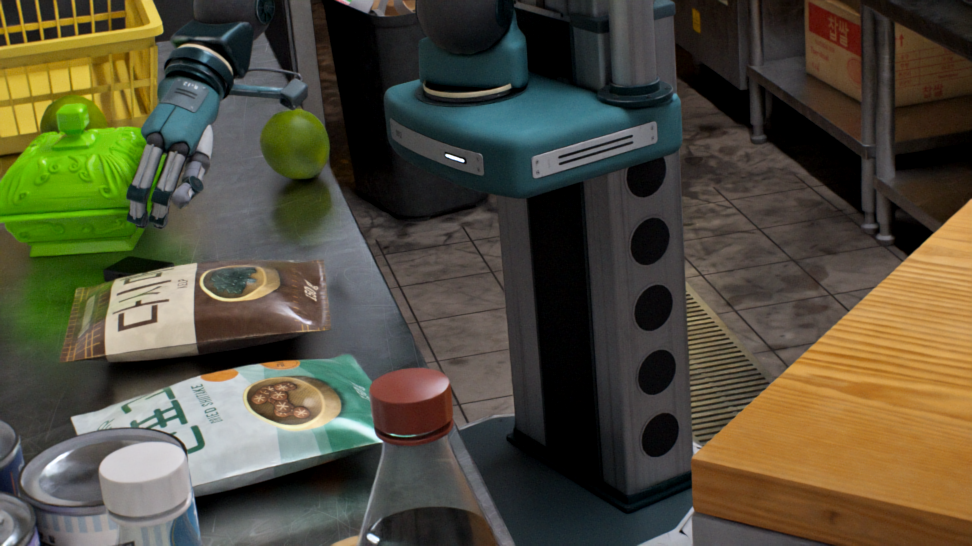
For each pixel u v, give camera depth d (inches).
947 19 134.69
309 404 52.13
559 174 83.40
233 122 84.49
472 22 85.80
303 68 161.59
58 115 69.52
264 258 67.88
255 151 80.11
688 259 153.16
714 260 152.47
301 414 51.58
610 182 88.79
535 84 89.20
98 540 41.59
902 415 40.59
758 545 39.40
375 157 168.33
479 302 148.41
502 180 83.02
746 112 189.07
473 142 83.44
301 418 51.35
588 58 87.35
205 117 66.37
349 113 170.93
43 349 61.70
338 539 48.23
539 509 95.96
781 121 185.33
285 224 71.11
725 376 131.84
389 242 162.83
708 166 174.45
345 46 167.10
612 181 88.80
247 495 50.91
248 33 68.84
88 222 68.92
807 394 41.94
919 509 36.87
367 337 60.33
